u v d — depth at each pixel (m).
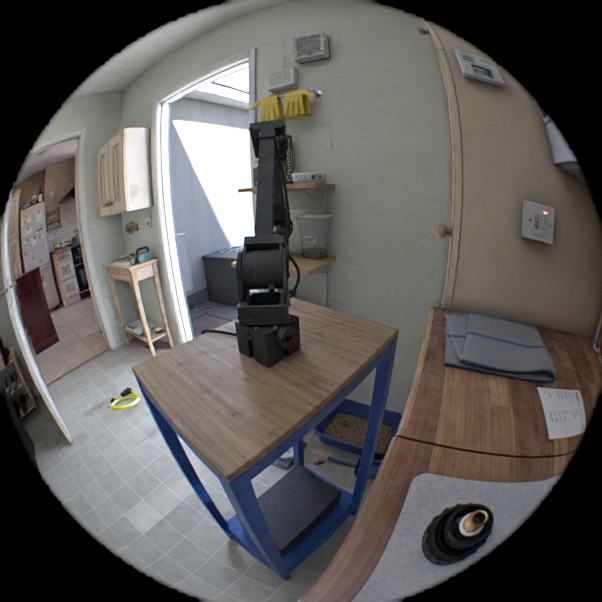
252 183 1.292
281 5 0.748
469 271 0.588
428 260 1.041
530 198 0.441
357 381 0.476
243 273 0.457
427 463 0.261
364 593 0.119
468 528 0.134
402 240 1.066
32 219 2.431
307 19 0.777
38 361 1.854
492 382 0.373
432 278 1.058
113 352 2.138
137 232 1.981
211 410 0.371
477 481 0.215
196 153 2.615
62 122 1.099
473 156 0.481
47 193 2.743
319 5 0.686
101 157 1.581
